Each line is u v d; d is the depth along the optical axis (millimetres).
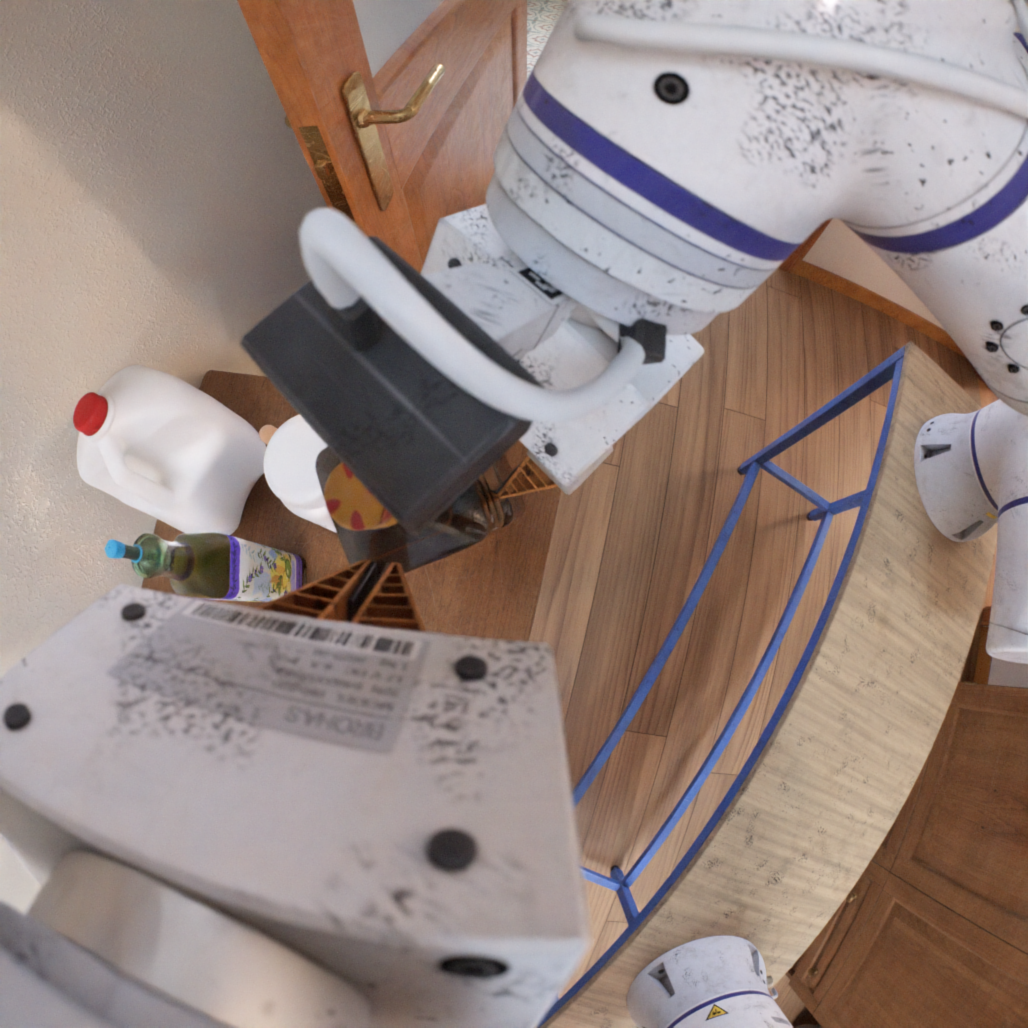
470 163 838
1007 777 628
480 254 169
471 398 114
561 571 1347
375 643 95
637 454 1397
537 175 113
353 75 348
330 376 111
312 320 112
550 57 91
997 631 361
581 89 88
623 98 83
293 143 634
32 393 343
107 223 364
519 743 74
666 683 1289
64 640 73
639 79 78
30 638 382
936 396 589
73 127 246
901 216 86
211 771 57
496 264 140
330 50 298
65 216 300
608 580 1340
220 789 54
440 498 118
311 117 344
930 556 548
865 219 99
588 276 130
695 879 488
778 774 509
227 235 586
